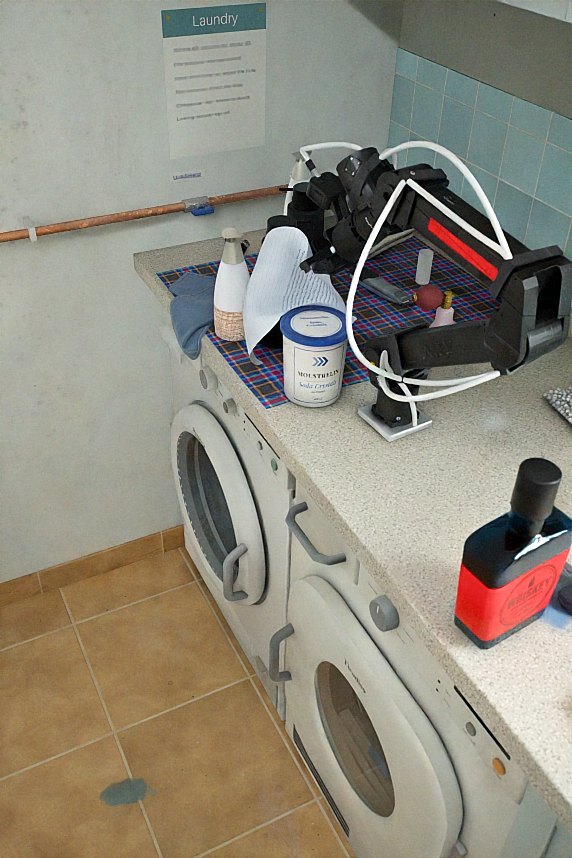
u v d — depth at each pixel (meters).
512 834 0.948
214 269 1.657
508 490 1.148
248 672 1.959
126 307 1.778
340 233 1.173
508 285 0.924
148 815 1.679
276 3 1.557
